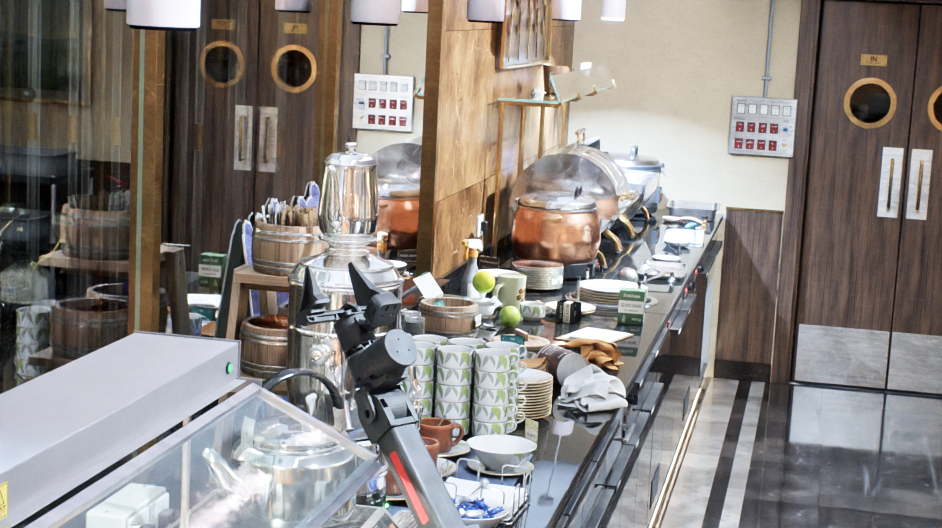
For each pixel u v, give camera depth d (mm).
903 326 8723
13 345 4070
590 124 8869
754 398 8484
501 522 3403
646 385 5516
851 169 8662
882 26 8526
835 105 8632
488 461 3738
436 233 6006
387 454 2587
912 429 8008
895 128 8586
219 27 6071
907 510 6685
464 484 3555
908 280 8684
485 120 6705
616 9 7907
